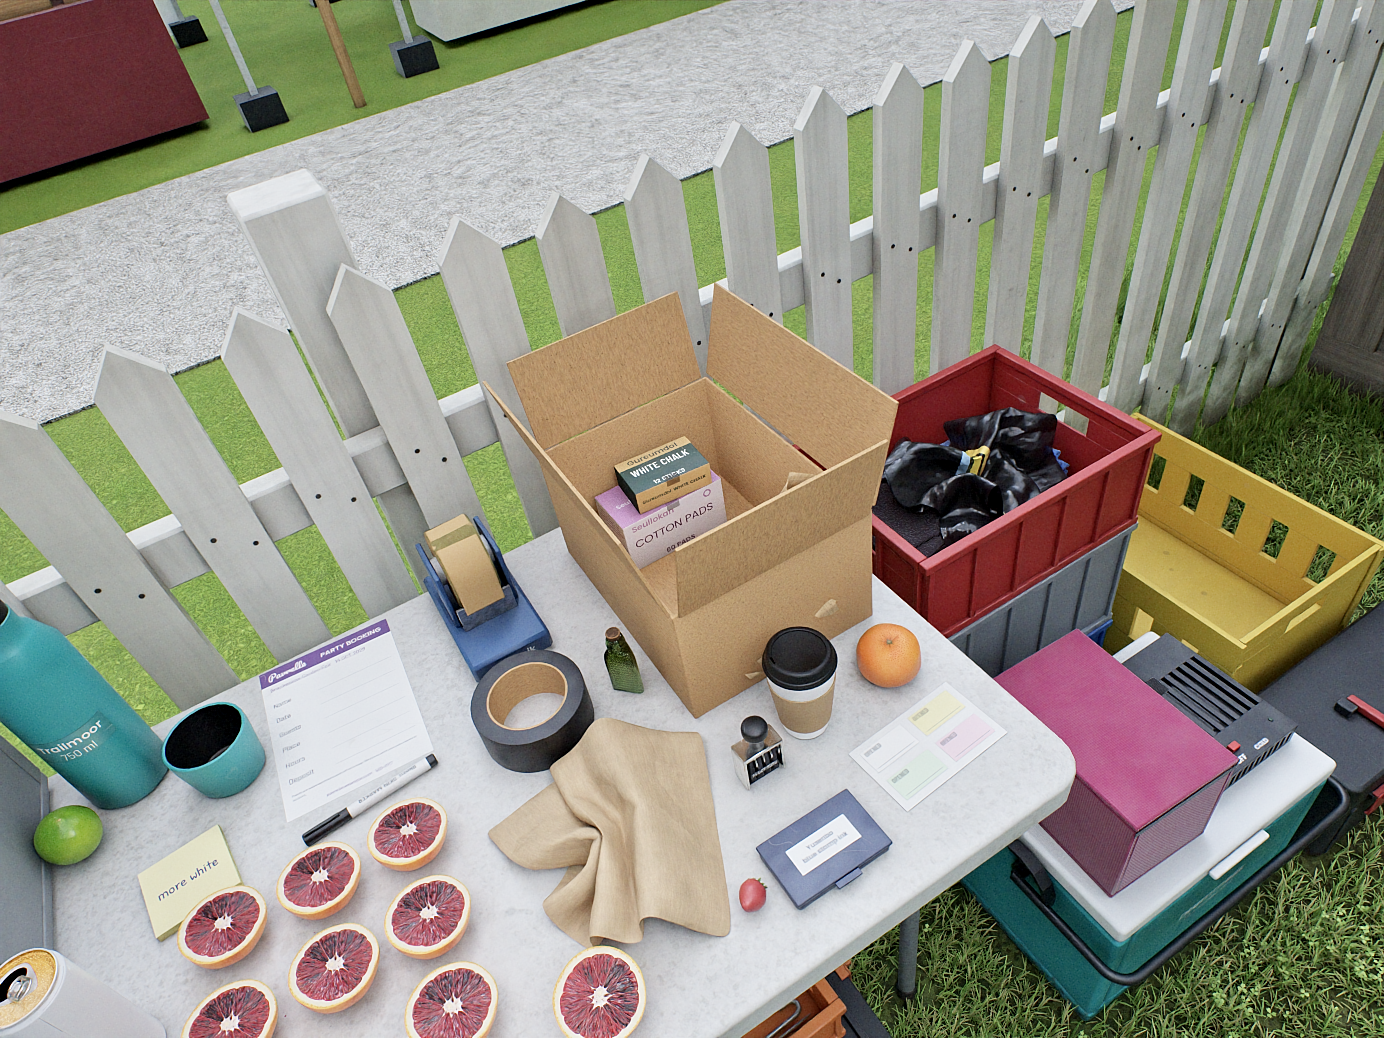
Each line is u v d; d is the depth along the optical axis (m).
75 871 0.859
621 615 0.974
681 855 0.739
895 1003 1.331
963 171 1.263
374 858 0.784
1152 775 1.031
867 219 1.283
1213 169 1.555
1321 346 2.130
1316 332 2.295
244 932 0.755
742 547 0.751
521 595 1.001
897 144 1.178
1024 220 1.381
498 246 0.976
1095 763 1.052
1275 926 1.321
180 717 0.983
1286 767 1.191
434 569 0.943
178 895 0.815
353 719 0.945
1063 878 1.137
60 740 0.825
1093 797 1.038
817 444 0.895
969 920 1.382
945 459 1.254
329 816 0.863
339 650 1.022
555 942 0.742
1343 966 1.277
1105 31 1.258
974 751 0.813
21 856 0.816
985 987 1.324
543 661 0.903
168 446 0.912
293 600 1.082
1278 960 1.280
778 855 0.755
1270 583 1.666
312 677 0.997
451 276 0.967
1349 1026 1.229
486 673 0.902
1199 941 1.333
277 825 0.864
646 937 0.734
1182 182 1.531
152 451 0.907
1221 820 1.153
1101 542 1.270
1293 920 1.318
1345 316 2.053
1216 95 1.477
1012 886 1.276
